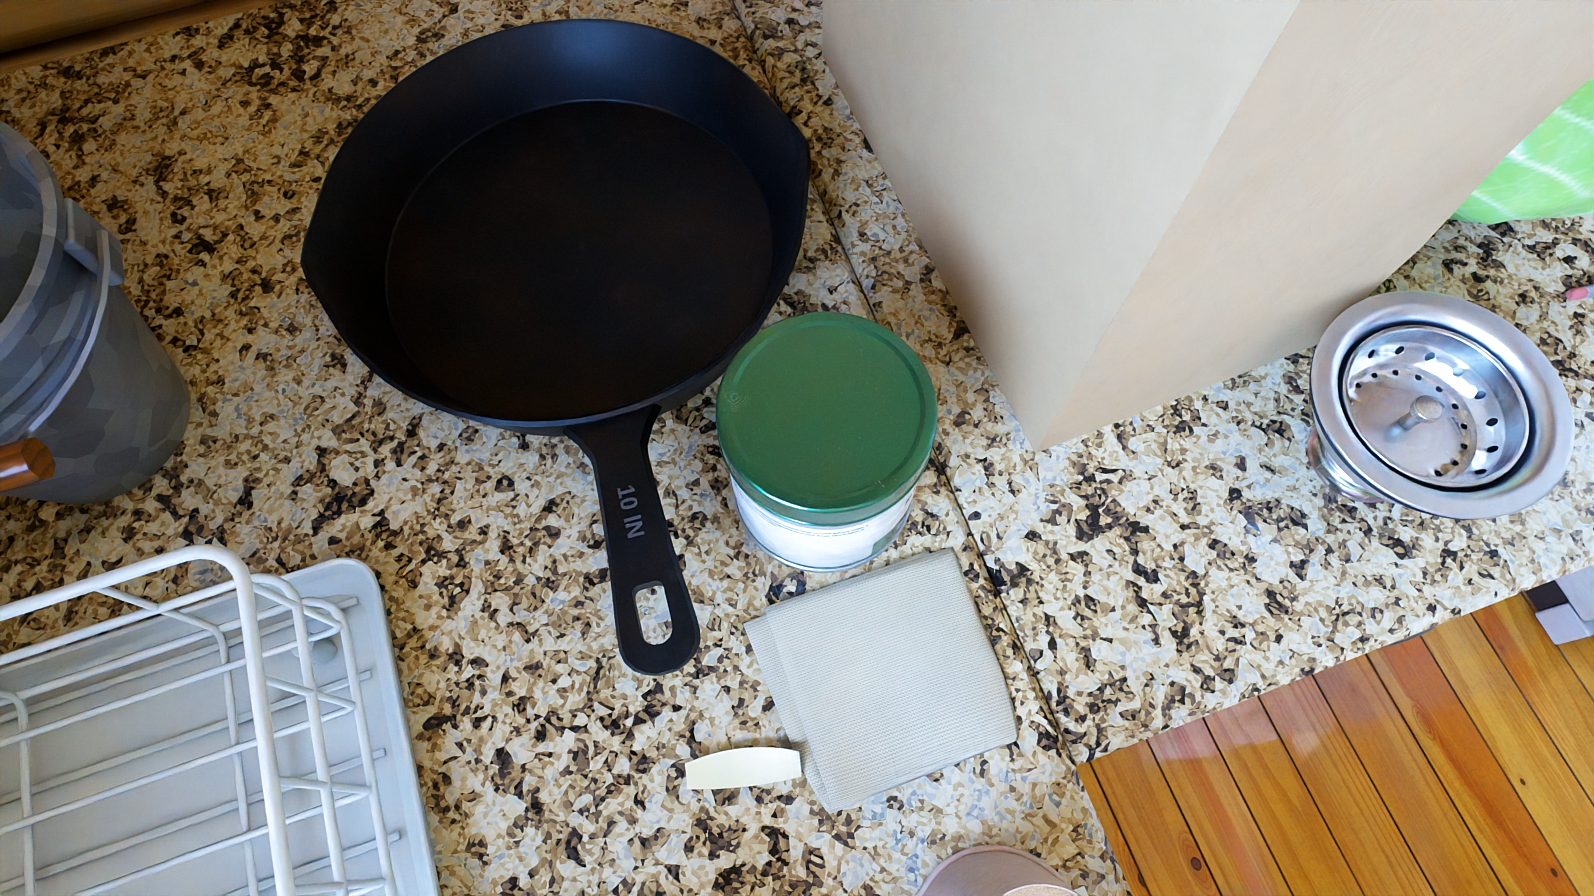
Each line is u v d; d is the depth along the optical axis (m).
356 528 0.476
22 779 0.408
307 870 0.410
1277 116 0.270
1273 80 0.252
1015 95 0.374
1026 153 0.380
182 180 0.560
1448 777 1.285
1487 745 1.302
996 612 0.456
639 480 0.431
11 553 0.473
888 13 0.471
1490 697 1.325
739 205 0.542
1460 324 0.436
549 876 0.414
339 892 0.348
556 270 0.527
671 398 0.460
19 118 0.579
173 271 0.536
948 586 0.457
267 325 0.522
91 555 0.472
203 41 0.602
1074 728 0.435
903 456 0.385
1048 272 0.403
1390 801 1.275
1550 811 1.267
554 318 0.515
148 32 0.632
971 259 0.477
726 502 0.479
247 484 0.486
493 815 0.424
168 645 0.427
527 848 0.418
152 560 0.354
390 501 0.481
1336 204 0.347
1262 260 0.368
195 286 0.532
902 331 0.515
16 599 0.464
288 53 0.597
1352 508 0.474
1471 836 1.258
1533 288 0.521
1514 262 0.528
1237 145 0.275
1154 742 1.307
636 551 0.416
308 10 0.611
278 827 0.318
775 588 0.462
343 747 0.432
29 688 0.420
